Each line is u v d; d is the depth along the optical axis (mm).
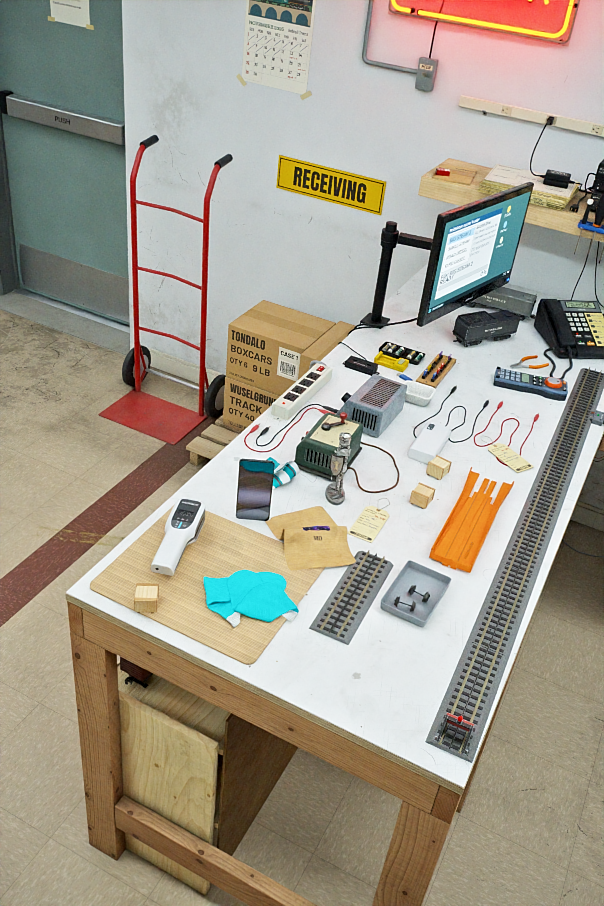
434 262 2273
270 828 2224
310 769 2380
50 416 3689
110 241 4211
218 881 1909
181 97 3349
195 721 1794
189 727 1757
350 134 3102
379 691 1497
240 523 1835
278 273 3541
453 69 2827
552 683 2728
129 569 1679
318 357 3165
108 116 3856
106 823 2032
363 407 2130
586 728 2594
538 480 2067
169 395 3926
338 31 2941
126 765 1926
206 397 3688
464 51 2783
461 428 2244
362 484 1996
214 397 3698
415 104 2940
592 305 2761
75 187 4146
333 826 2246
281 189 3343
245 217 3482
